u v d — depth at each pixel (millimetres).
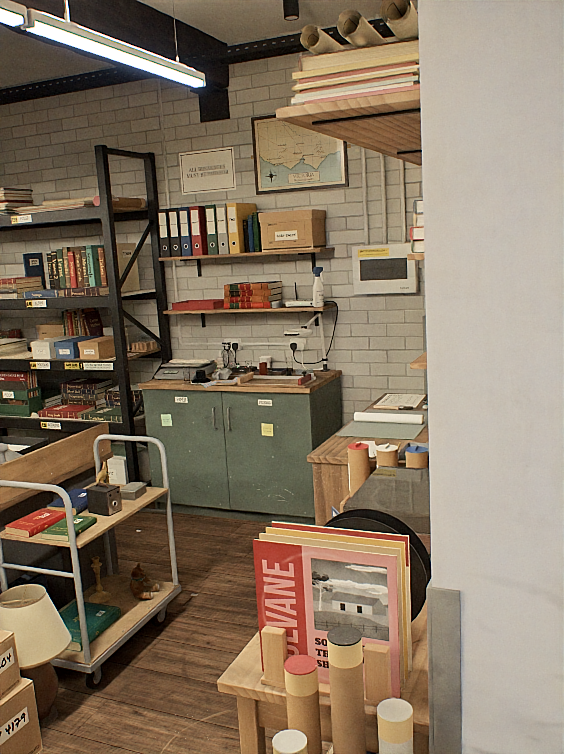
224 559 4117
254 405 4442
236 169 4841
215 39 4551
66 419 5095
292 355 4945
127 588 3462
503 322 1024
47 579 3510
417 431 3167
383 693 1470
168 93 4929
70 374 5736
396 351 4652
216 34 4474
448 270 1040
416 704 1483
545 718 1113
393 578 1441
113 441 5697
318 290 4505
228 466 4602
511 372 1033
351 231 4614
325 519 2958
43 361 5012
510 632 1109
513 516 1072
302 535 1582
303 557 1513
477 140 990
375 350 4706
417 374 4627
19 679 2528
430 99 1004
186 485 4759
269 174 4745
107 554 3591
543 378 1017
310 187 4650
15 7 1951
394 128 1518
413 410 3563
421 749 1473
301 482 4418
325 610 1517
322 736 1579
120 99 5083
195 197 5001
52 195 5471
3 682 2454
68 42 2189
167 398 4684
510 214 992
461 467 1089
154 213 5056
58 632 2685
